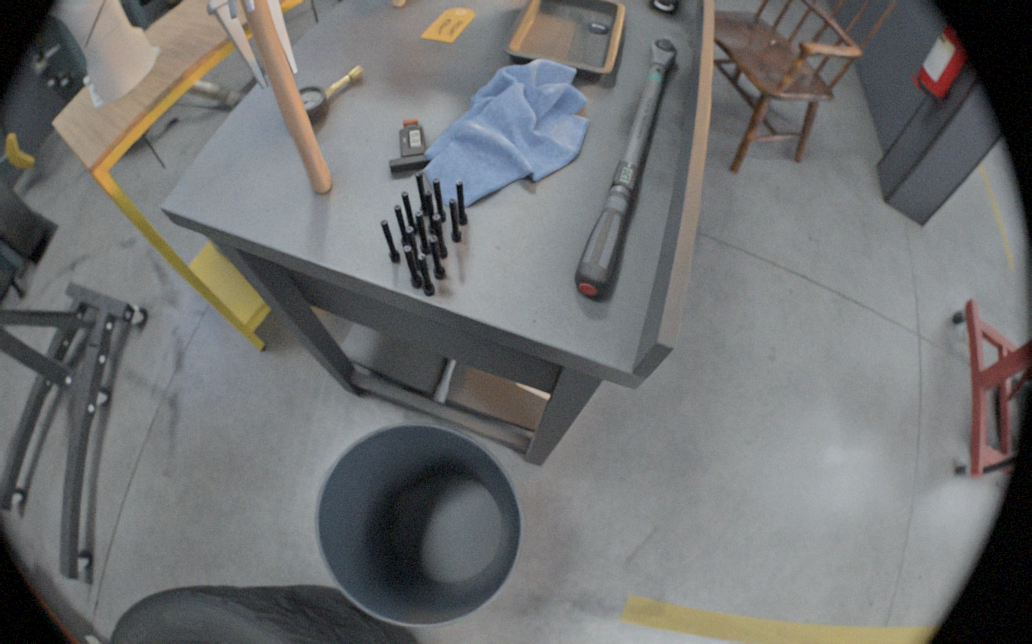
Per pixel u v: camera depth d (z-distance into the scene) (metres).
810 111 1.495
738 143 1.781
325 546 0.723
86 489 1.164
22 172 1.854
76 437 1.098
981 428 1.086
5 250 1.377
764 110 1.436
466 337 0.748
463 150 0.555
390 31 0.690
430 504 1.217
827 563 1.107
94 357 1.215
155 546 1.118
